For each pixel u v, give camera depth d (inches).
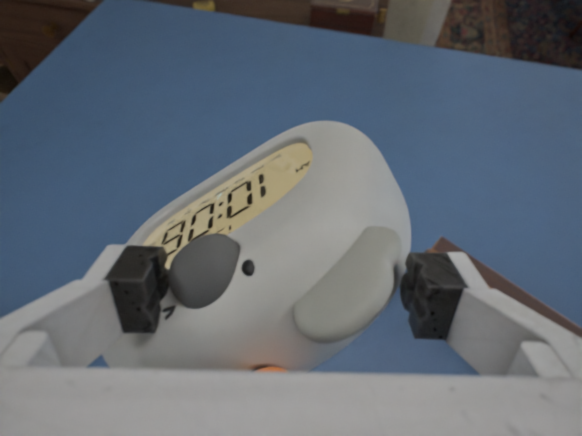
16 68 49.40
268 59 27.68
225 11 38.20
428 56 28.40
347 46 28.84
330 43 29.00
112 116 23.97
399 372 15.92
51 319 3.08
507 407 2.07
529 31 93.63
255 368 3.87
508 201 21.05
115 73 26.34
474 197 21.14
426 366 16.08
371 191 4.08
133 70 26.58
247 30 29.69
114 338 3.73
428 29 49.91
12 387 2.13
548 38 92.14
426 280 3.58
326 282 3.52
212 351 3.74
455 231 19.87
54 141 22.66
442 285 3.52
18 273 17.94
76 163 21.76
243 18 30.62
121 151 22.36
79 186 20.86
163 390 2.13
